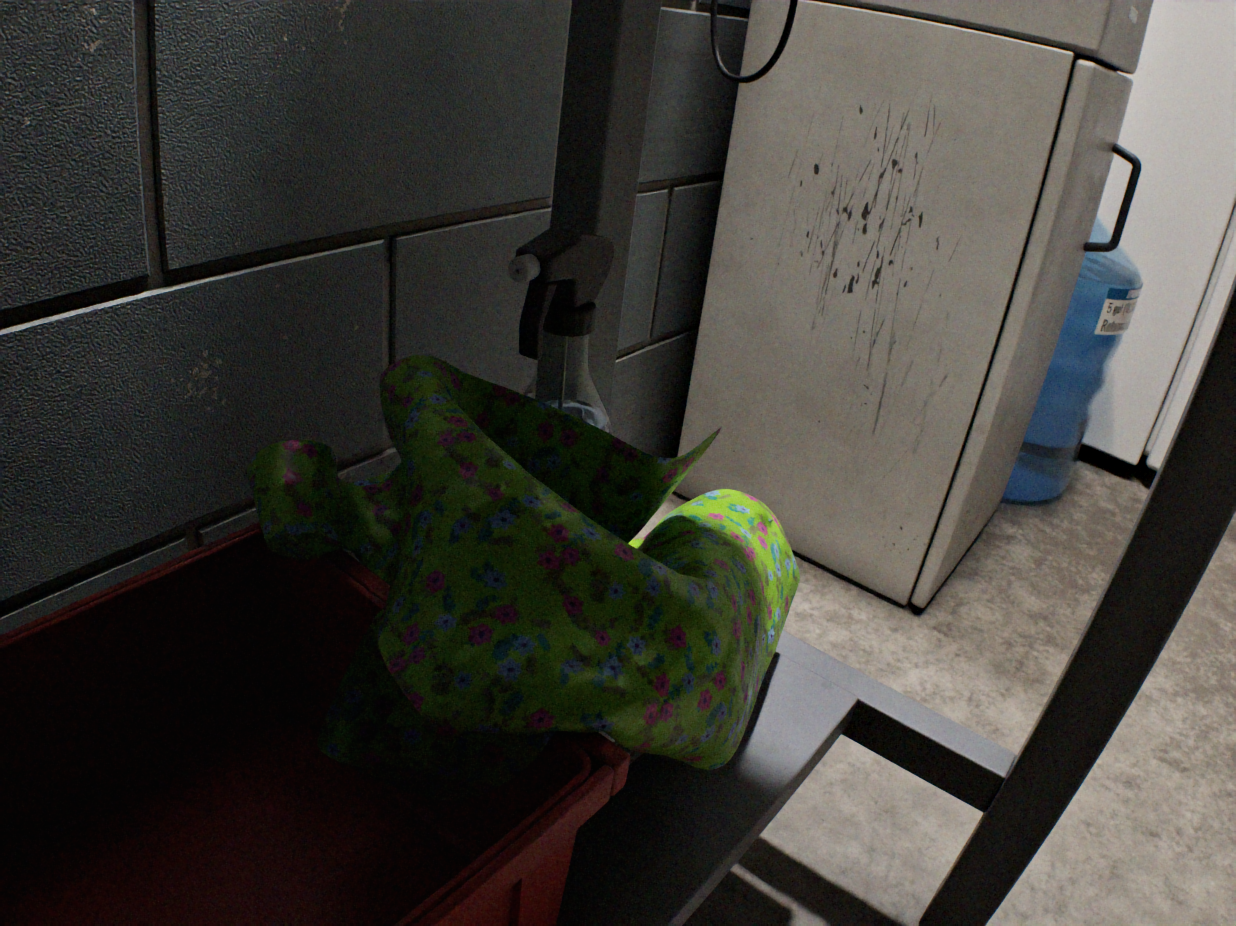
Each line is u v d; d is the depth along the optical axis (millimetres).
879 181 854
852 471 987
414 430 433
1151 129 1170
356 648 447
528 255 489
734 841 467
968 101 770
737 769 515
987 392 856
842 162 873
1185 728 851
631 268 986
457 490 403
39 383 499
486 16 673
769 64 747
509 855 303
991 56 741
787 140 903
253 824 428
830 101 858
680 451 1139
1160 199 1197
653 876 441
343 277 671
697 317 1150
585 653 369
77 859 385
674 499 1164
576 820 336
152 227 530
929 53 777
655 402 1150
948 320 858
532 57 733
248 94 540
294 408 682
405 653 364
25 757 373
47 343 494
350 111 612
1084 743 484
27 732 371
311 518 418
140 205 512
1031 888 664
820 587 1026
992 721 847
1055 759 500
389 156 658
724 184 970
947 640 959
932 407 900
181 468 614
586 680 359
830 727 554
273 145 573
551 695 350
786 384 1006
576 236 509
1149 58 1135
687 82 927
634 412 1117
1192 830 722
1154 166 1186
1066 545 1172
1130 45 818
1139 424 1328
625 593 393
